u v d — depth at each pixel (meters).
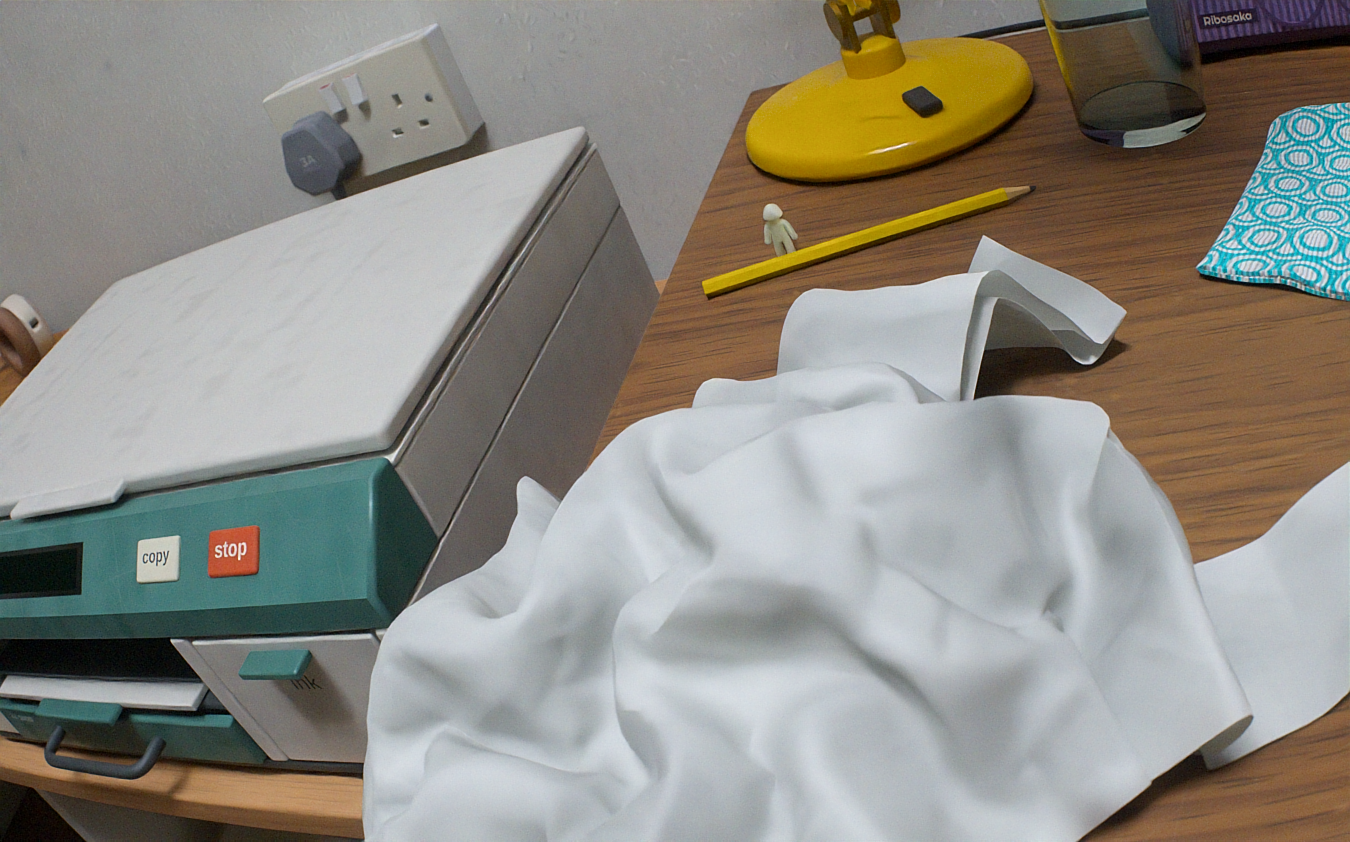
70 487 0.504
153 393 0.555
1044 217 0.447
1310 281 0.342
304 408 0.464
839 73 0.598
